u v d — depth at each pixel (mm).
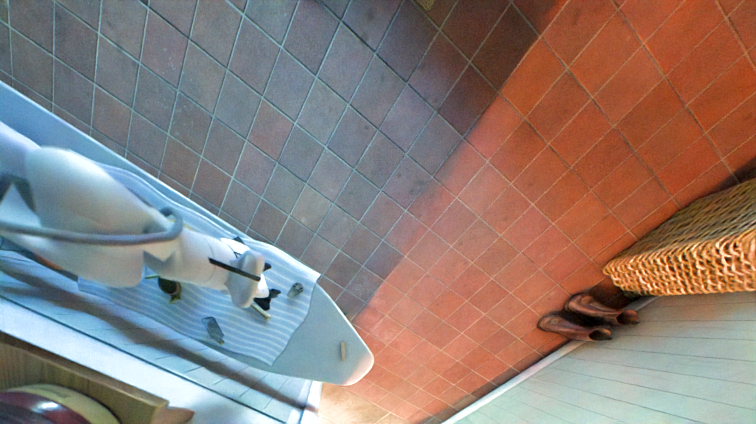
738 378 779
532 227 1081
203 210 532
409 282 1256
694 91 827
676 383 893
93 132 1009
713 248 807
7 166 460
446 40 805
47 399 241
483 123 908
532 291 1235
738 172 931
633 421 922
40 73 922
